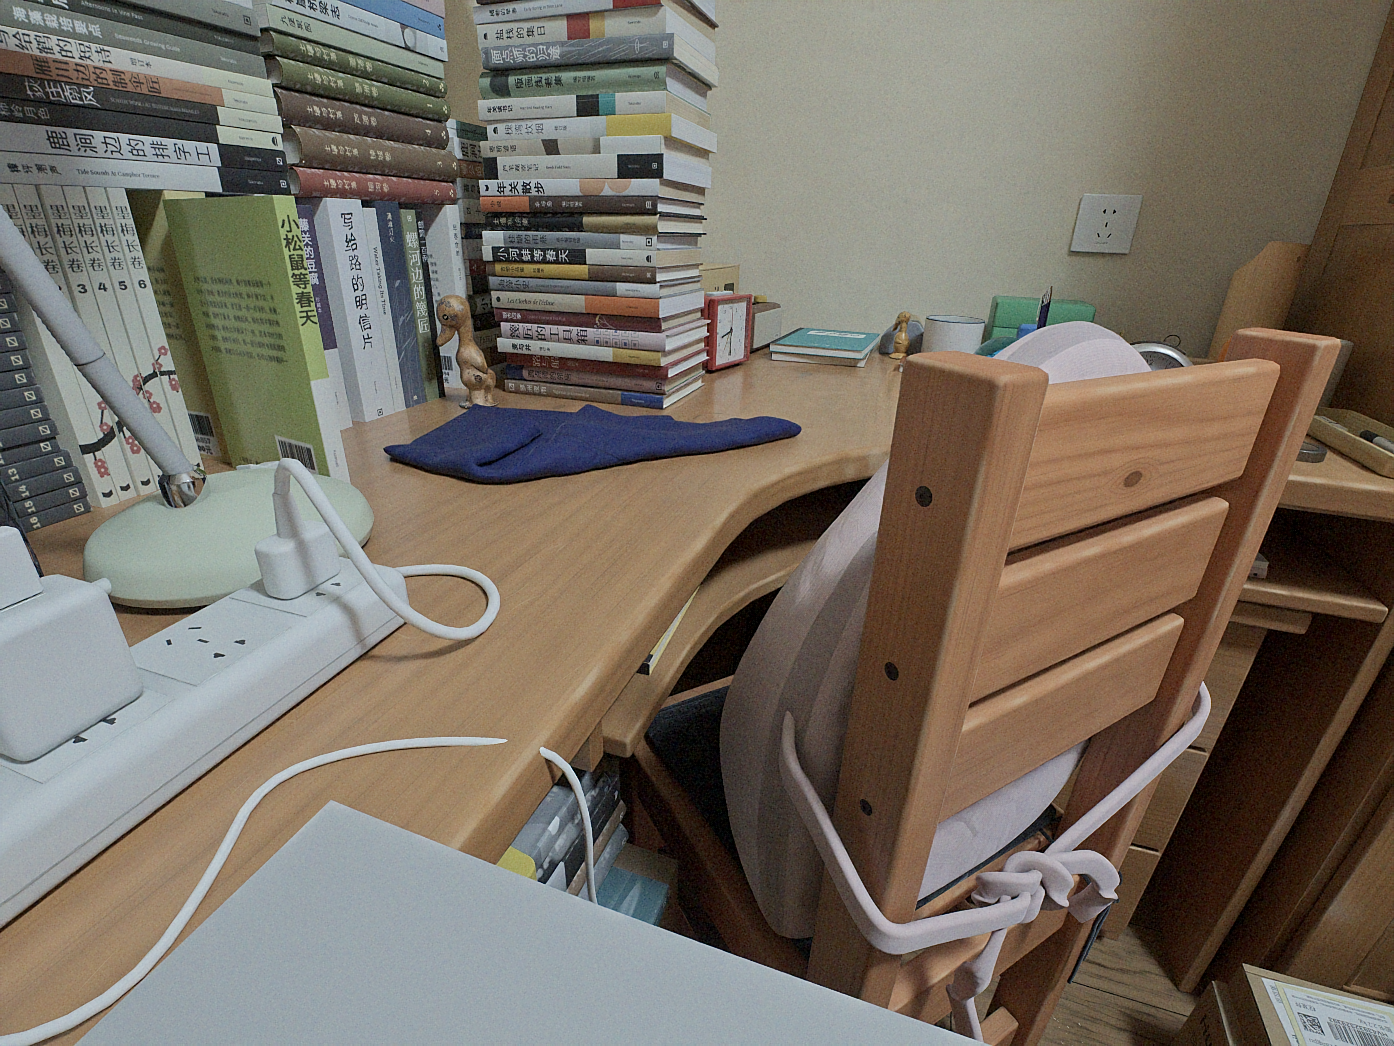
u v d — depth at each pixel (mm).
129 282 445
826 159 1111
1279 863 774
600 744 444
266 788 226
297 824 216
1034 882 440
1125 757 537
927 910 541
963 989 454
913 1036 78
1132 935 955
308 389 439
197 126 467
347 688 282
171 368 481
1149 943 943
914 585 298
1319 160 894
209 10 460
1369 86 833
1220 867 837
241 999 80
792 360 1033
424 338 724
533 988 82
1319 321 884
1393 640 629
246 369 469
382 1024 78
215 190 488
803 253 1183
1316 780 707
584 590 364
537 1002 81
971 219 1073
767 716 414
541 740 260
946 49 995
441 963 85
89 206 415
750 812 458
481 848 225
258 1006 79
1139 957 924
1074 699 423
